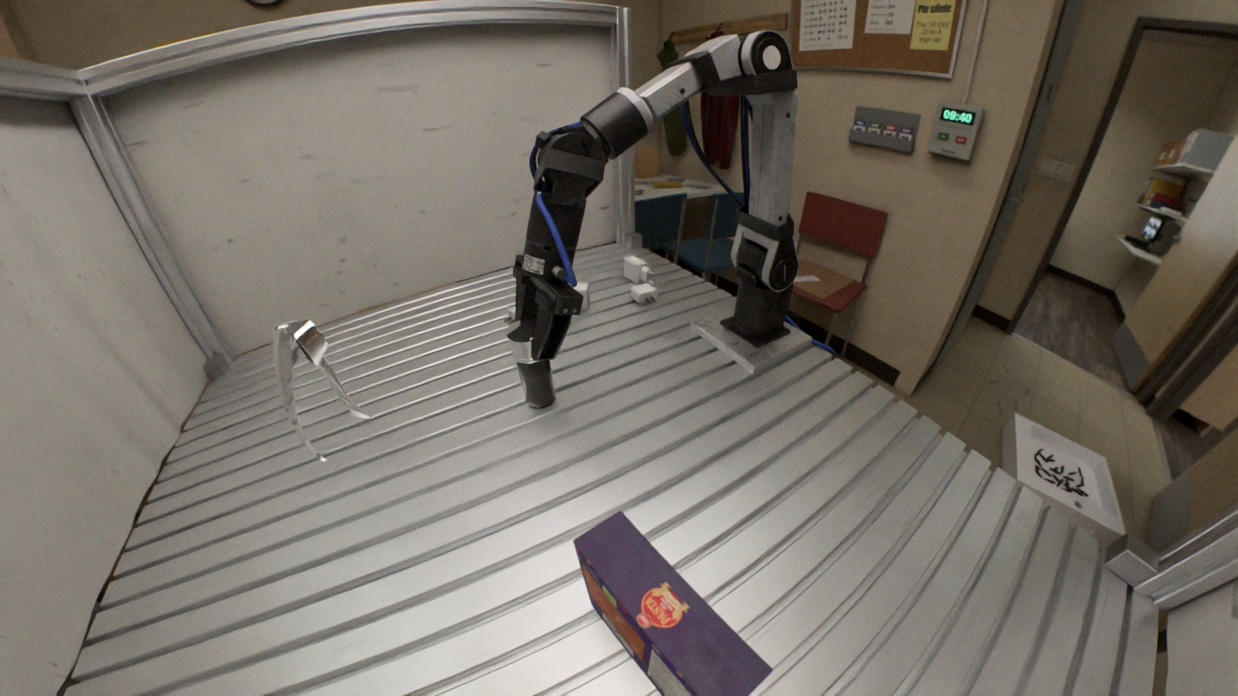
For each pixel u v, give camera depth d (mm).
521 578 309
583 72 736
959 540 298
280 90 462
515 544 338
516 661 249
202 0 783
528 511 370
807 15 1263
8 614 123
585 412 488
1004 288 2021
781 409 480
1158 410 1236
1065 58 1074
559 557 328
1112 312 2435
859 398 506
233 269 559
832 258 1748
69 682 199
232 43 361
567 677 240
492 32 599
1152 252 1942
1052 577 241
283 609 260
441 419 479
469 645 256
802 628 260
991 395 1568
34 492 182
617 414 494
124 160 348
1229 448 606
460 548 331
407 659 240
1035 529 297
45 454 204
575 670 245
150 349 409
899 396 1614
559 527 354
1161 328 1334
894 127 1209
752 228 508
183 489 352
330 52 474
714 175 504
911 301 1462
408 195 699
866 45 1140
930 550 296
